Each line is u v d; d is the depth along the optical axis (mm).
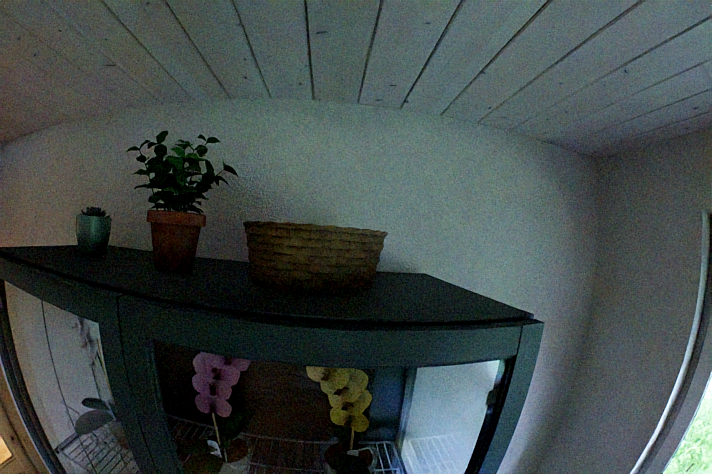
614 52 259
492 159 714
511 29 319
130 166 633
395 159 692
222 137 658
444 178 701
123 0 228
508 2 263
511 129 708
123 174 631
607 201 705
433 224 696
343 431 496
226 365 373
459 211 702
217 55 453
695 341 301
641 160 534
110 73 424
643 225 539
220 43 414
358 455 432
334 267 369
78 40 267
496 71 449
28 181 580
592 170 752
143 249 634
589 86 386
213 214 653
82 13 206
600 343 658
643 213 539
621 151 615
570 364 732
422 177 696
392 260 686
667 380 325
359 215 682
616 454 386
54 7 148
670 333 371
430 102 636
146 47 374
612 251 673
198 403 385
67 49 273
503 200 714
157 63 440
